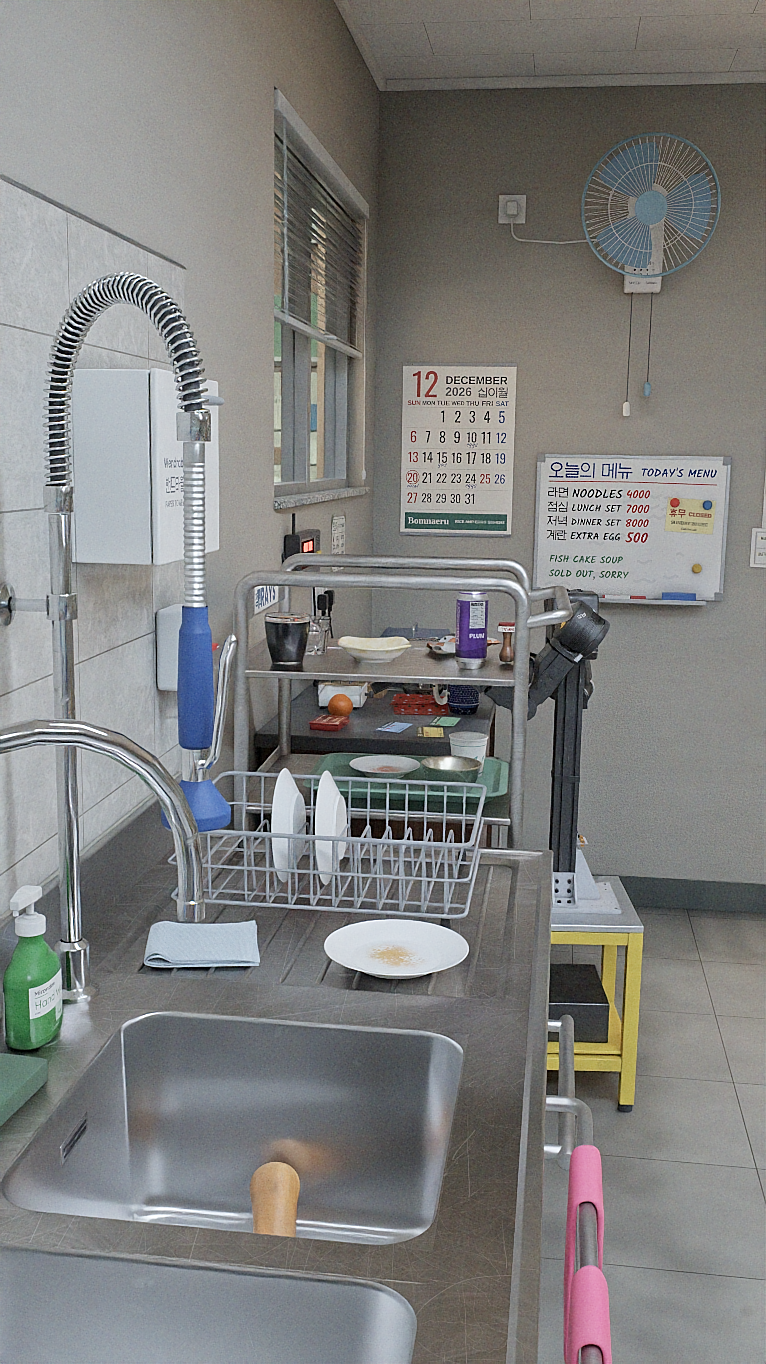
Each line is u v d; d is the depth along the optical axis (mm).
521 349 4222
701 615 4292
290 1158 1510
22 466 1515
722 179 4047
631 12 3462
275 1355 1042
